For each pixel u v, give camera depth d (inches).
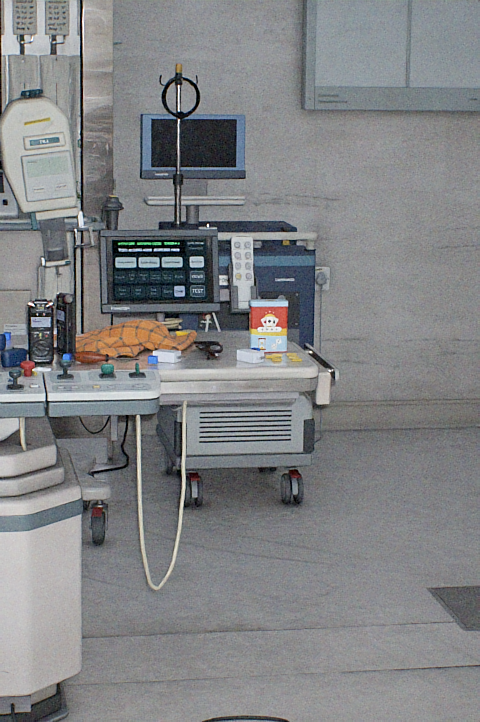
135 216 262.94
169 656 173.17
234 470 247.53
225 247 224.21
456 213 271.23
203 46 260.14
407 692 164.46
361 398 273.97
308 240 223.29
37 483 151.23
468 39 263.37
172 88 260.47
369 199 268.52
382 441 266.61
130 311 171.01
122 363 153.21
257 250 223.77
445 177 269.92
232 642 177.42
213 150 236.37
